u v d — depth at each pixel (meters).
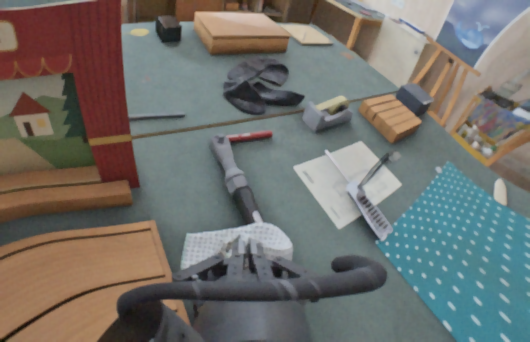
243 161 0.523
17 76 0.228
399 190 0.508
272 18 3.154
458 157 0.638
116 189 0.365
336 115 0.656
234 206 0.431
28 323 0.216
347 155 0.587
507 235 0.427
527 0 1.070
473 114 1.192
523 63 1.317
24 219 0.299
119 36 0.270
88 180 0.357
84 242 0.282
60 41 0.239
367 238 0.398
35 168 0.338
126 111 0.325
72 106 0.323
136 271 0.273
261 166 0.520
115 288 0.244
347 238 0.398
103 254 0.278
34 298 0.222
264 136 0.583
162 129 0.554
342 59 1.081
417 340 0.269
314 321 0.267
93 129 0.315
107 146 0.339
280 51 1.007
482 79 1.525
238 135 0.563
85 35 0.250
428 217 0.438
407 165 0.584
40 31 0.220
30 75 0.236
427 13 1.949
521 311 0.329
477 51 1.232
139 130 0.536
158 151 0.501
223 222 0.400
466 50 1.299
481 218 0.448
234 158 0.526
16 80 0.260
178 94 0.669
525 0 1.075
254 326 0.091
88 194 0.341
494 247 0.397
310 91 0.804
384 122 0.671
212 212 0.413
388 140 0.660
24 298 0.221
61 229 0.306
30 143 0.313
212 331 0.093
